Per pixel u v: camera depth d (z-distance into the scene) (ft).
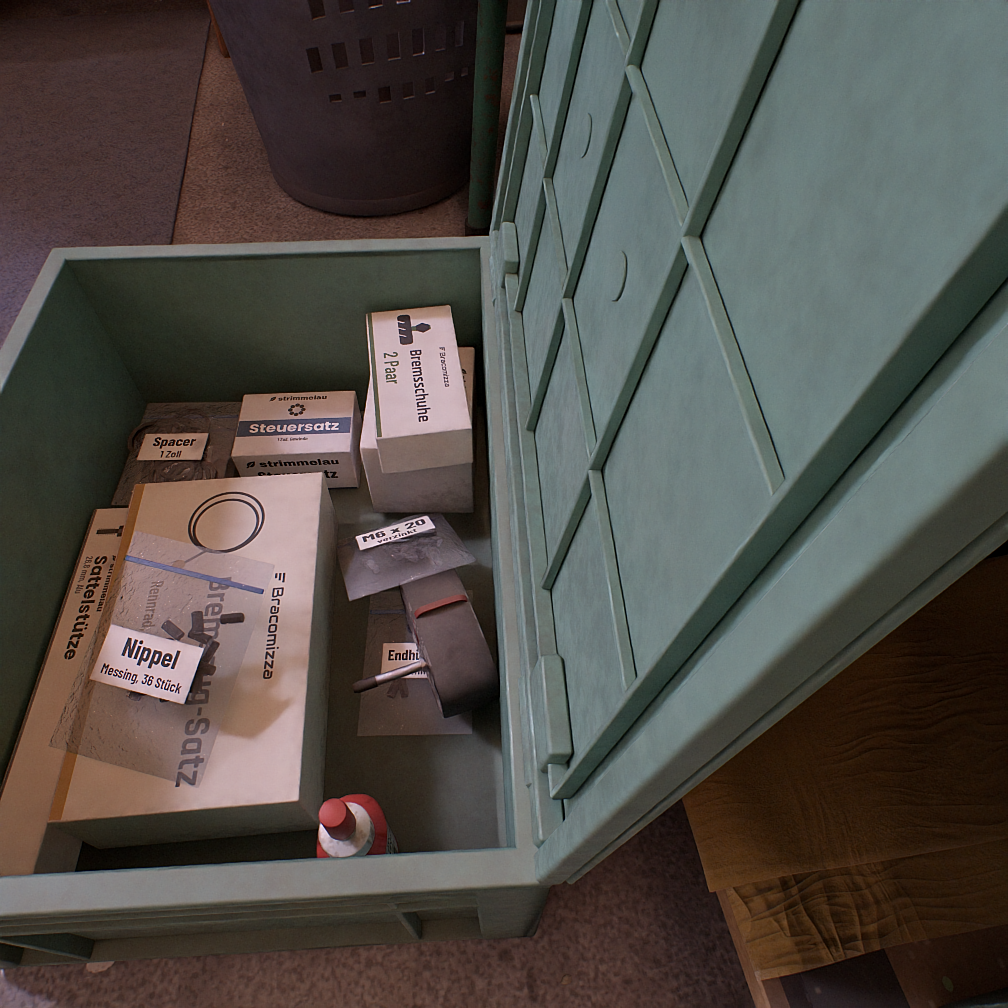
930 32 0.344
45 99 3.135
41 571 1.464
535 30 1.253
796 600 0.364
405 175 2.536
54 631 1.480
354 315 1.763
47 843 1.265
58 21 3.595
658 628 0.635
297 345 1.828
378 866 0.895
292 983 1.292
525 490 1.133
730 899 0.993
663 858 1.413
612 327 0.814
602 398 0.837
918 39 0.351
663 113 0.690
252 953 1.319
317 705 1.427
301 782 1.259
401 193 2.590
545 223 1.212
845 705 1.125
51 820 1.214
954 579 0.321
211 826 1.311
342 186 2.544
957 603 1.216
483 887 0.885
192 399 1.956
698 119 0.608
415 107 2.351
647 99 0.719
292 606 1.449
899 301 0.355
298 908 0.939
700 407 0.574
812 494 0.400
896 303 0.357
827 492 0.404
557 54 1.188
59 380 1.555
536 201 1.301
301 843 1.378
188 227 2.617
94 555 1.586
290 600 1.457
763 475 0.445
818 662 0.386
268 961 1.312
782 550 0.446
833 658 0.393
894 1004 0.908
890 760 1.077
